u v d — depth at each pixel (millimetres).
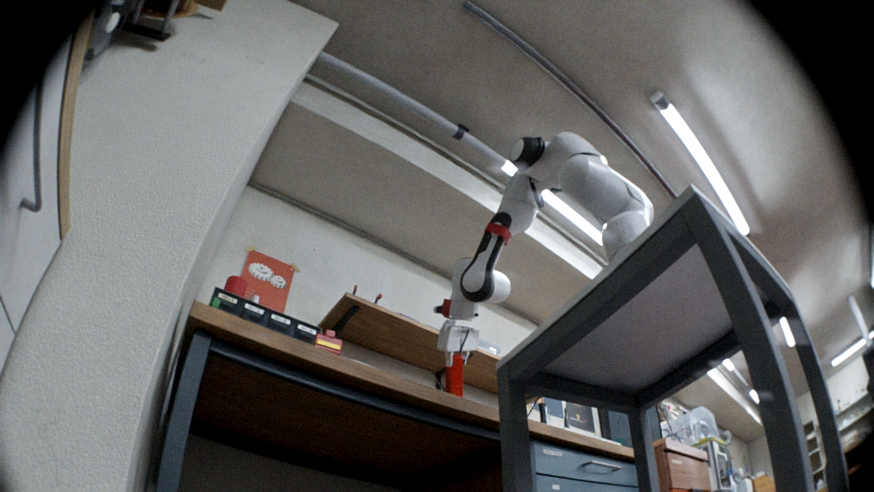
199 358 697
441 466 1374
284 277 1662
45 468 328
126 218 556
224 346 750
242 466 1222
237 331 740
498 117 1820
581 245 2451
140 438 518
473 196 1892
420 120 1850
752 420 4565
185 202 646
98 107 578
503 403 691
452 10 1372
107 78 613
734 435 4996
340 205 1914
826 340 3387
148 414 590
